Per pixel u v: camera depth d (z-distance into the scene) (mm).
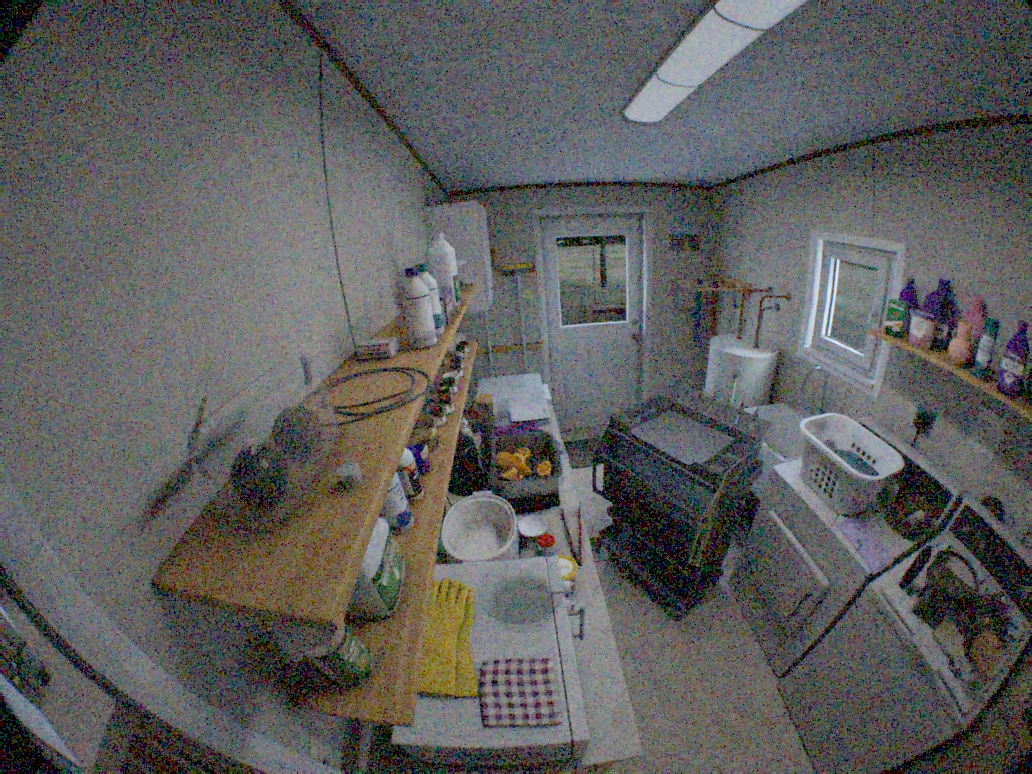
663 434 1645
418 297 780
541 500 1343
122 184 187
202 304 352
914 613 553
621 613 1716
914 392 1092
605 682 715
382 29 578
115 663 106
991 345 562
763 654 1295
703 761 875
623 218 2793
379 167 1059
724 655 1357
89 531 144
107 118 130
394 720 342
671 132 1472
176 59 191
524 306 2938
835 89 734
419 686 514
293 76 480
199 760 579
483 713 473
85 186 135
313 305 665
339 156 754
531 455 1568
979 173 515
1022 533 412
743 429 1504
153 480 247
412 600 549
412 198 1506
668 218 2722
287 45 425
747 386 2070
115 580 157
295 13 397
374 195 1024
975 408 746
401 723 339
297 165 567
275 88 435
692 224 2749
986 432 682
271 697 305
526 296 2905
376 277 1046
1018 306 493
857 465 1090
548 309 3060
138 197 216
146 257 246
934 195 786
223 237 385
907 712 378
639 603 1760
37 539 77
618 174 2344
